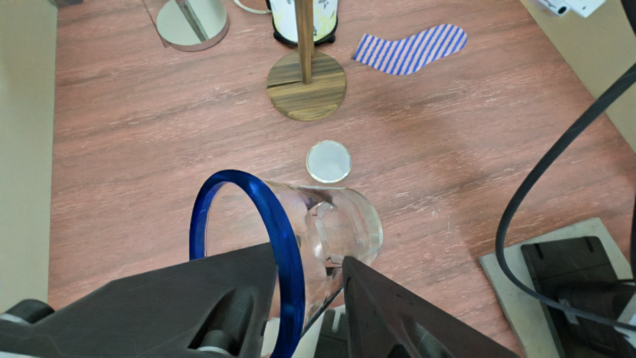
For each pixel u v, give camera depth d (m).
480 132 0.431
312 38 0.414
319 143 0.325
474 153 0.418
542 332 0.326
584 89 0.460
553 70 0.473
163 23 0.480
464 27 0.505
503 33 0.501
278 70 0.442
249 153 0.416
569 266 0.343
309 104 0.420
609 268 0.342
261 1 0.524
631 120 0.413
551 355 0.318
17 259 0.324
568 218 0.385
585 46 0.444
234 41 0.490
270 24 0.504
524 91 0.458
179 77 0.462
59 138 0.422
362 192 0.396
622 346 0.263
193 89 0.454
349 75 0.466
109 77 0.461
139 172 0.404
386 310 0.056
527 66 0.475
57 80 0.459
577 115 0.442
